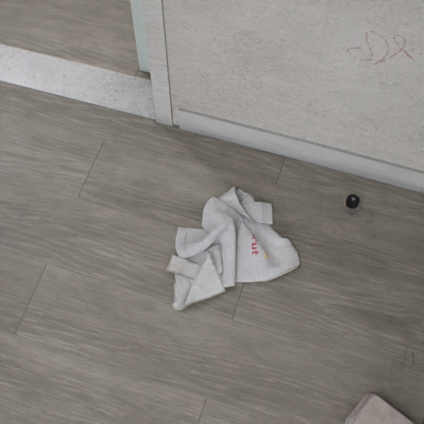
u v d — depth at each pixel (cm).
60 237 172.7
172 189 178.7
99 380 156.2
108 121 188.7
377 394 154.0
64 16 206.6
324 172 180.6
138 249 171.0
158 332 161.2
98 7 208.1
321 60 149.5
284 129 174.7
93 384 155.7
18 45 201.7
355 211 174.7
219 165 181.9
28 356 158.8
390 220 174.0
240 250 168.9
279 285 166.3
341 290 165.5
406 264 168.4
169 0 148.2
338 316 162.5
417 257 169.2
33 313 163.6
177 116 184.3
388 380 155.4
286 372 156.6
